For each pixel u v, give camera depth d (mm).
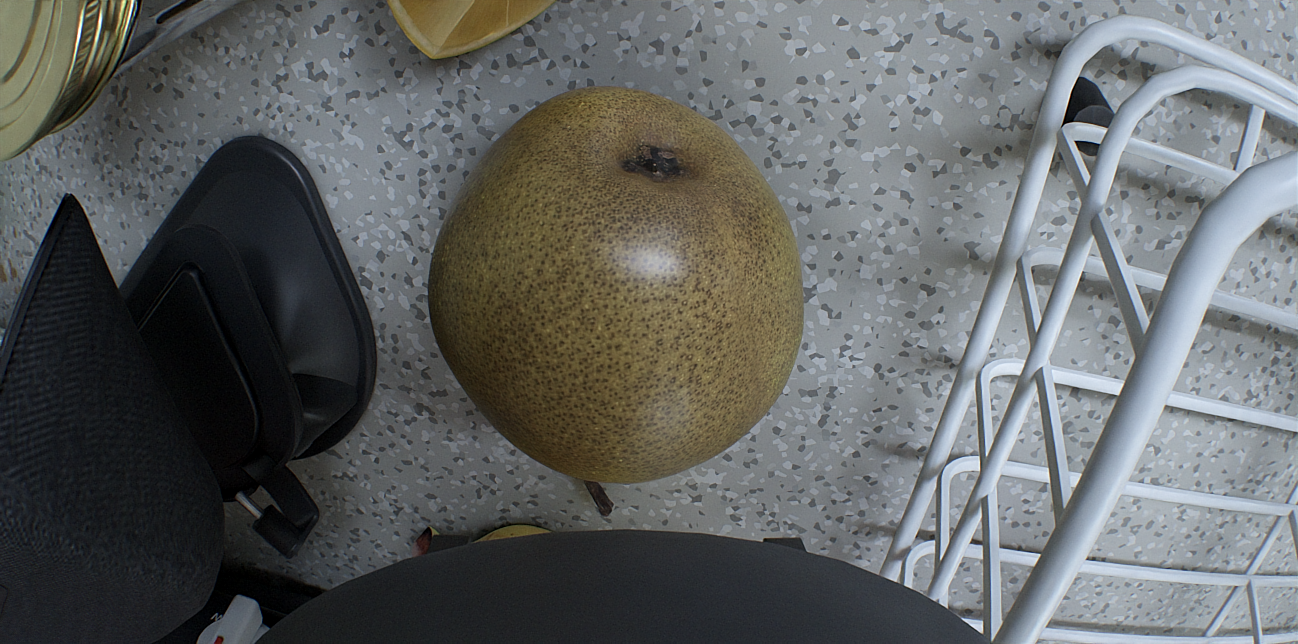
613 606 59
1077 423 250
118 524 158
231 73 234
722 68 216
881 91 213
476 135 234
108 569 154
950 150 217
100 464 157
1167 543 267
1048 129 186
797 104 218
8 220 274
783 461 271
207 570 190
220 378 240
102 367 165
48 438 142
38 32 124
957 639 65
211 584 196
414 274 257
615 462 184
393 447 292
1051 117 184
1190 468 251
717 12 209
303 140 241
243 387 240
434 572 67
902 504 273
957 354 245
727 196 177
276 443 252
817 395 258
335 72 230
